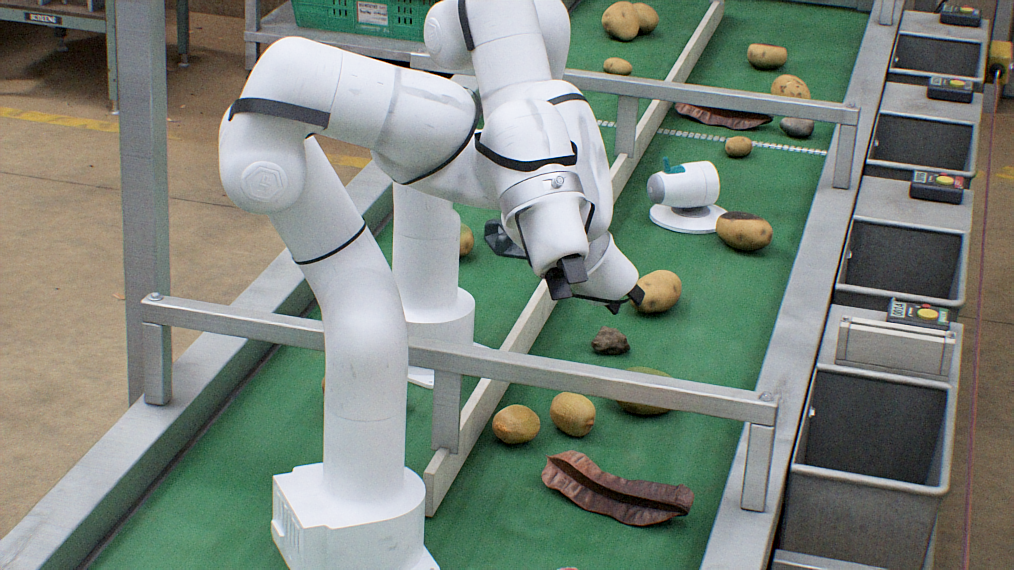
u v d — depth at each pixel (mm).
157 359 2014
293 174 1665
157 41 1968
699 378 2275
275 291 2328
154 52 1964
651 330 2394
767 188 2884
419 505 1829
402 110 1652
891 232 2642
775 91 3210
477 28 1959
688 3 3844
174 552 1865
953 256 2631
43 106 5550
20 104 5557
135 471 1930
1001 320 4475
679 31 3653
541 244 1671
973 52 3513
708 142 3065
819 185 2765
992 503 3675
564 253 1660
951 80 3233
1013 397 4103
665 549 1914
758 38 3635
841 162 2739
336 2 5791
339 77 1639
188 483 1989
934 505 1954
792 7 3855
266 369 2241
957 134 3072
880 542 1987
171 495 1965
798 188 2890
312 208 1817
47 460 3651
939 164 3099
